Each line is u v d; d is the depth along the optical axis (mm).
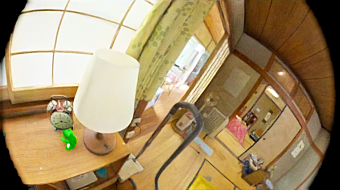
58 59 226
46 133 182
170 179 950
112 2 242
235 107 1931
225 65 1987
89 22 240
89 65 163
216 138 2214
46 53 167
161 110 2053
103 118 186
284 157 1063
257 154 1582
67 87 304
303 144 687
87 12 206
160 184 849
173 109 587
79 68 325
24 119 108
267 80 1463
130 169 704
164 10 300
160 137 1457
